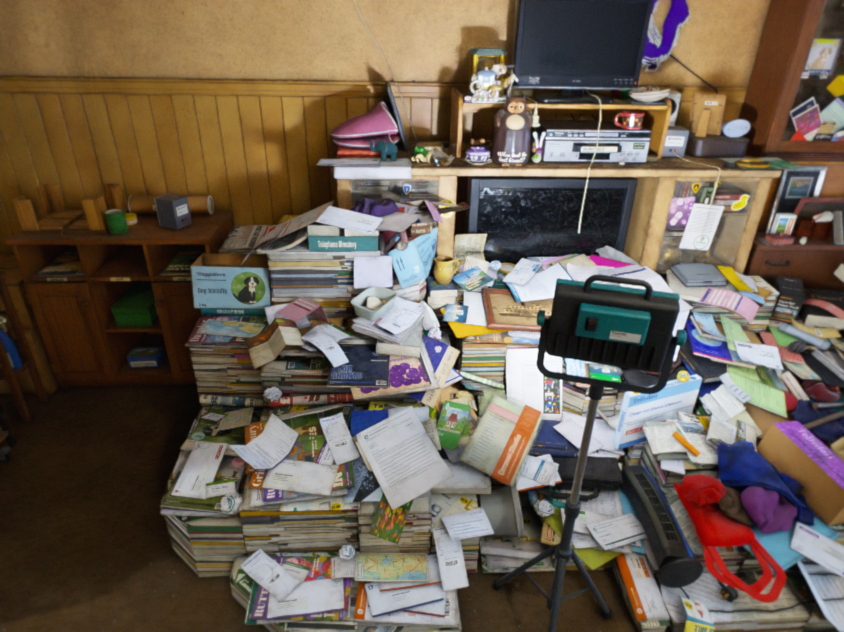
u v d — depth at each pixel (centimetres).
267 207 280.0
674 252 257.0
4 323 256.5
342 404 201.3
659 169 227.1
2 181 267.1
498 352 221.1
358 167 217.4
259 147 266.2
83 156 263.7
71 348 262.4
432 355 212.9
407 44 249.9
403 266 220.8
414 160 228.6
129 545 196.8
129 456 235.7
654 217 239.8
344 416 201.9
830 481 177.1
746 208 249.3
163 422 255.4
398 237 208.6
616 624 174.7
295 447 187.9
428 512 176.0
